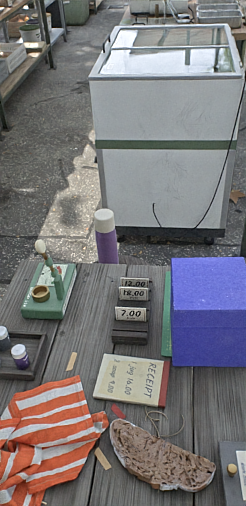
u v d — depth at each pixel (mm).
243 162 3001
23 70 3969
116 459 681
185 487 627
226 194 2049
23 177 2975
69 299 953
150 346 845
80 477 662
